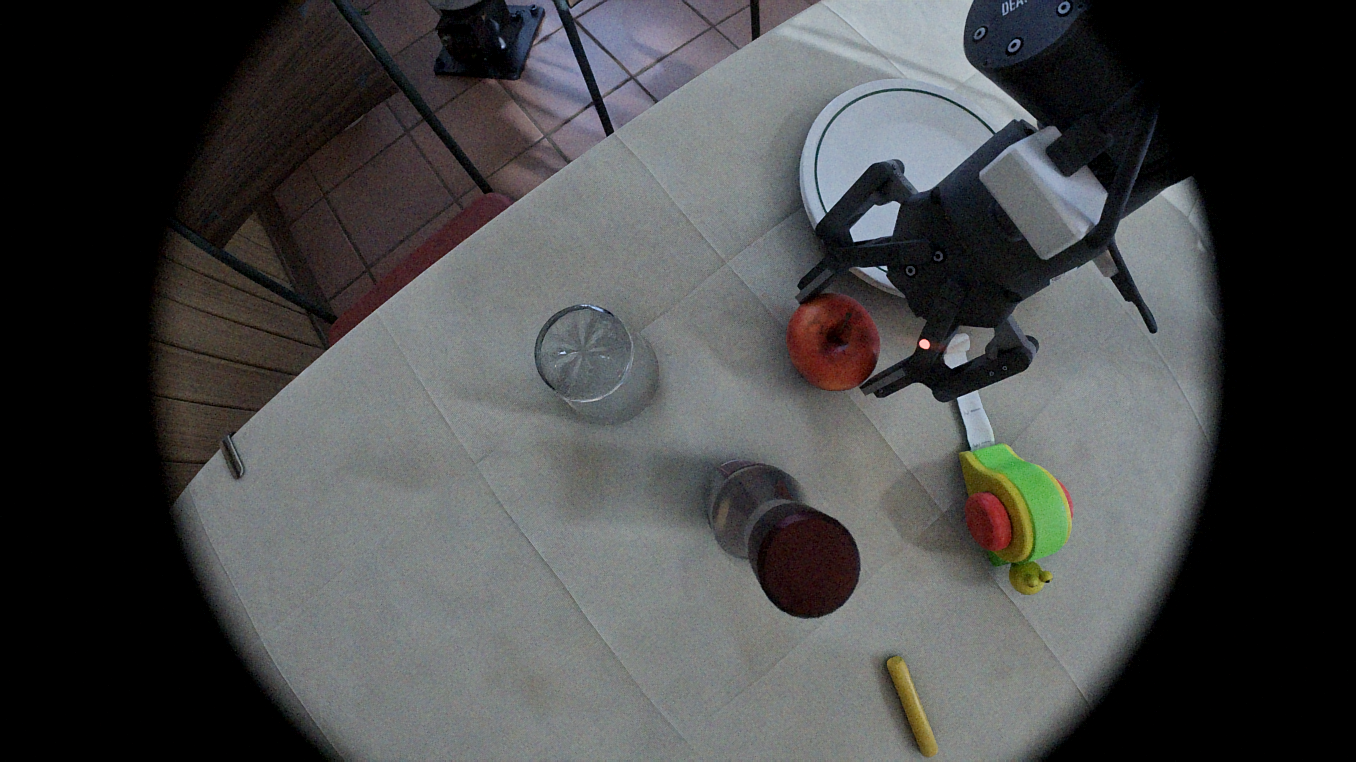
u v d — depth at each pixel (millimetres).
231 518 337
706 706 311
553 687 314
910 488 338
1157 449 339
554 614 324
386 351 363
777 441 346
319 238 1201
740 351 359
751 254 374
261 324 850
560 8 564
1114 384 350
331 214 1215
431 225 1202
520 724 309
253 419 353
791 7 1328
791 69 409
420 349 363
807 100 402
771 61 411
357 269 1181
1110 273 191
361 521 337
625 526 336
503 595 327
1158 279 368
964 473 336
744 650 318
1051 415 346
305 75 472
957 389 261
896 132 378
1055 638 313
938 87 375
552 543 334
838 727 306
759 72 408
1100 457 339
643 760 303
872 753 302
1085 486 335
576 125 1252
